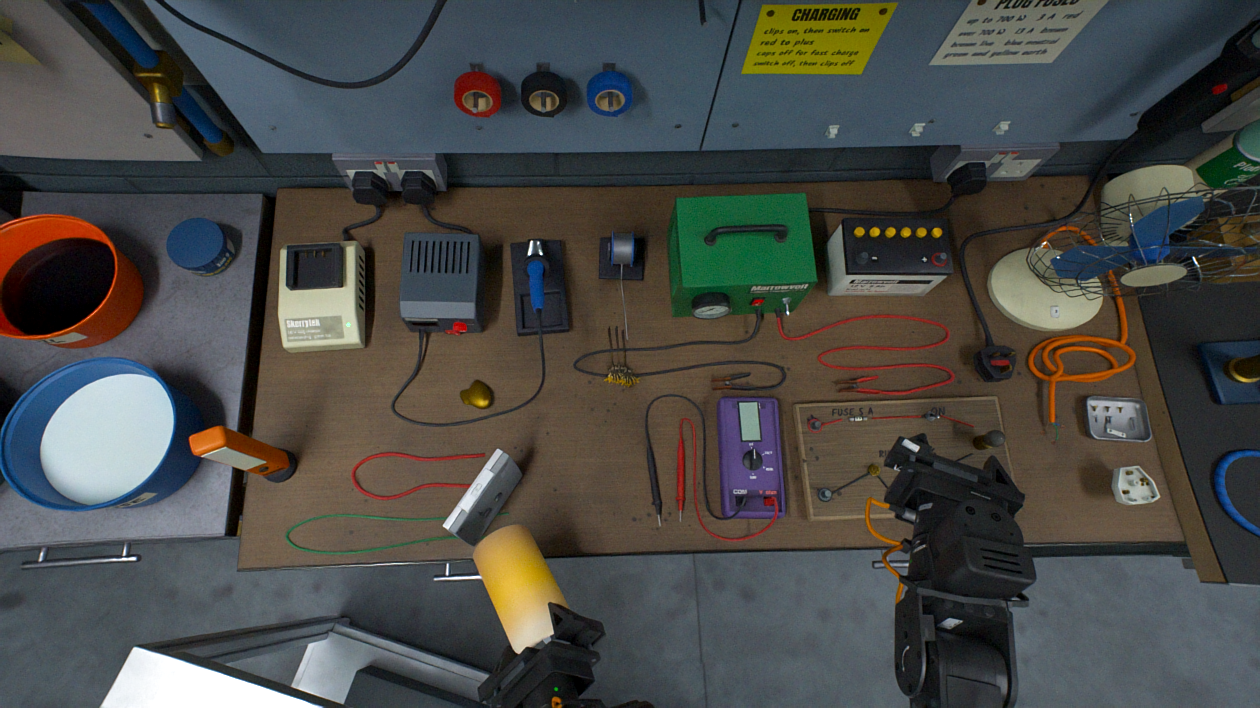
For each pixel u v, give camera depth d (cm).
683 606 185.1
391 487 102.4
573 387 107.4
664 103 94.8
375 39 82.4
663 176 118.3
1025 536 103.4
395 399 105.6
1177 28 87.6
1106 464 106.7
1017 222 117.3
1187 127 112.7
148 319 110.3
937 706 57.2
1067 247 116.3
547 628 78.5
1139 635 187.1
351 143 101.3
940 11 81.5
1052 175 123.3
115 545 185.2
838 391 108.5
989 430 105.7
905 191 118.3
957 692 57.2
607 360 108.7
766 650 182.8
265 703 99.4
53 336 100.7
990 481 71.8
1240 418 109.2
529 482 103.2
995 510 61.4
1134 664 185.1
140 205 115.5
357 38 82.2
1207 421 108.9
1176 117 94.1
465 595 184.2
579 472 103.8
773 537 102.2
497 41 83.2
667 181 119.8
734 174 118.6
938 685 57.6
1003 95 96.3
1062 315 110.3
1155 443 107.8
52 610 180.8
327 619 170.2
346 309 104.2
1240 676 185.7
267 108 93.6
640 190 117.0
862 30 83.5
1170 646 186.7
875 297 112.9
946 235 105.9
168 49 88.4
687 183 120.7
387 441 104.2
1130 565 191.8
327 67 86.6
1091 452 107.1
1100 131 105.6
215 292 111.9
